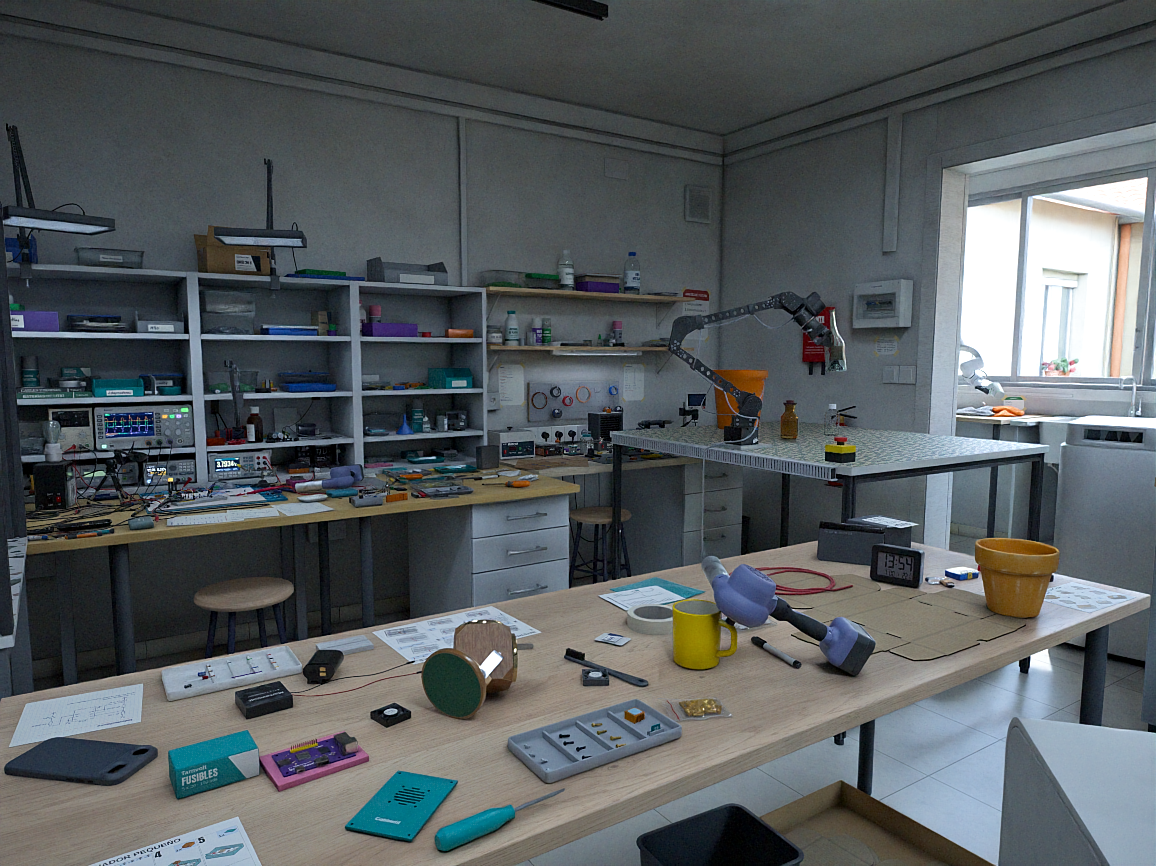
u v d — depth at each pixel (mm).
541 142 3961
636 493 4194
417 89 3563
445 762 944
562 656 1278
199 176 3126
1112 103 2911
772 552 1957
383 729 1027
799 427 3679
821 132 4004
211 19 2971
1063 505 3233
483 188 3809
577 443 3915
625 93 3804
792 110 4064
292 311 3347
